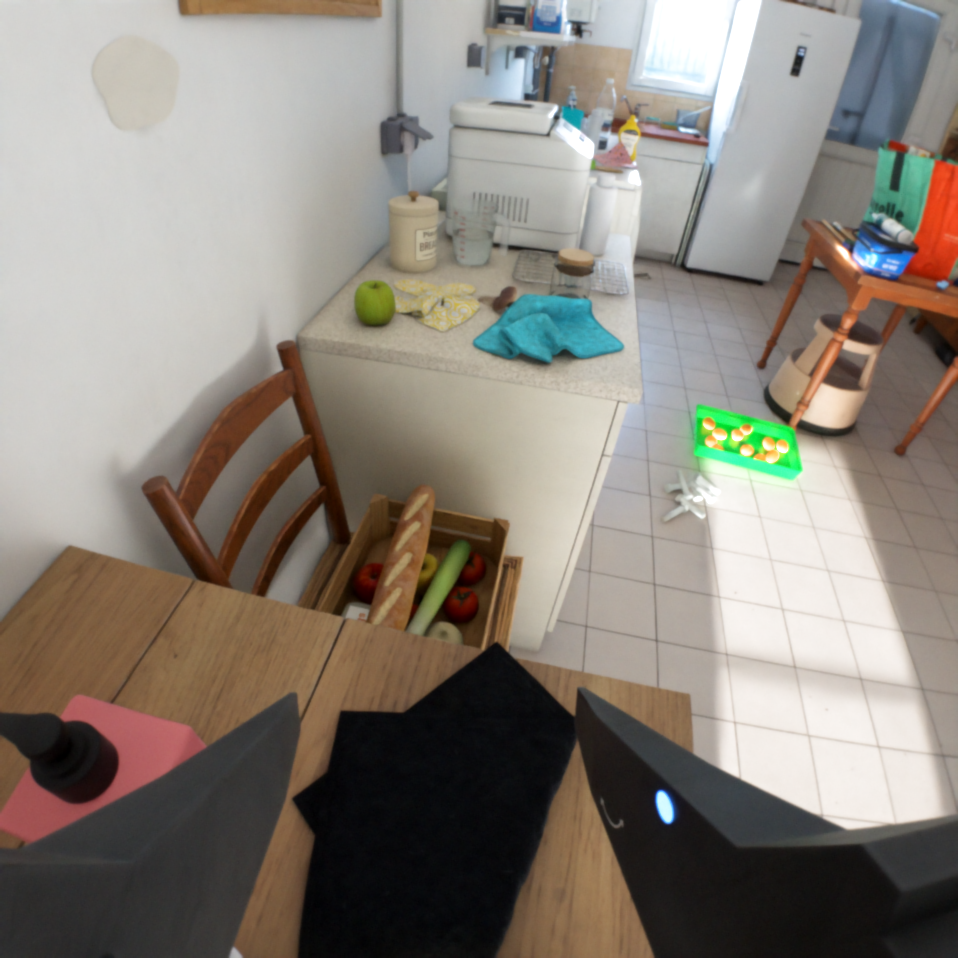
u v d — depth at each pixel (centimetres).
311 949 28.9
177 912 6.5
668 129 337.1
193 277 63.1
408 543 89.5
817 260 386.8
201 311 66.1
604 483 194.5
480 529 102.9
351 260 109.8
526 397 90.0
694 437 216.2
